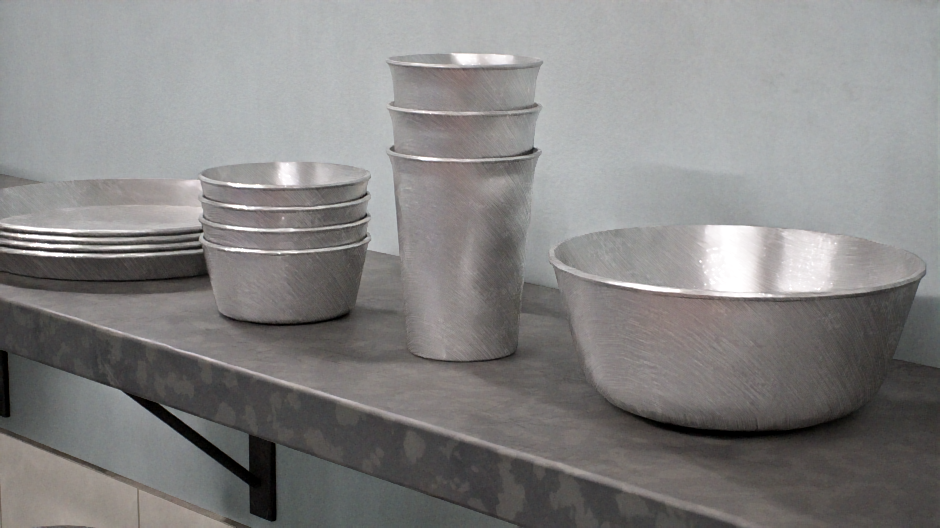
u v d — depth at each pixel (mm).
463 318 821
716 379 685
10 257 1004
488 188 807
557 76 978
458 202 807
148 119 1263
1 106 1405
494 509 702
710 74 903
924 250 827
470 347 825
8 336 958
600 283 693
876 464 678
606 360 711
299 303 892
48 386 1406
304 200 880
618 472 665
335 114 1116
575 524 671
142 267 996
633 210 951
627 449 694
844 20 842
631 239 804
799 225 875
